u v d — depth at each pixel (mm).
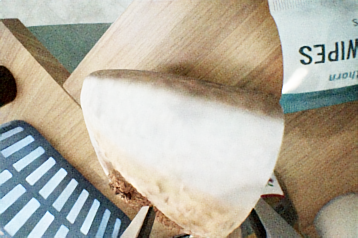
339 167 142
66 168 273
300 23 118
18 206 187
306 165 160
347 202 131
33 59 257
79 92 244
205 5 167
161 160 59
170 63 194
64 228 342
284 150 168
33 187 216
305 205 167
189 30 179
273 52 153
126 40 205
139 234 69
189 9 173
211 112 51
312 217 165
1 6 1399
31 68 263
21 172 221
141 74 77
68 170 272
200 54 181
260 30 153
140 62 206
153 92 64
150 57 200
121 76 79
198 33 176
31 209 365
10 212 176
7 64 279
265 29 151
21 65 268
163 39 191
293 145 162
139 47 202
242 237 167
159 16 186
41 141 280
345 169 139
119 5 1082
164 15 184
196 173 51
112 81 81
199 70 185
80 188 261
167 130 57
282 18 128
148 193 72
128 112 69
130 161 70
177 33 184
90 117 92
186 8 174
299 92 132
